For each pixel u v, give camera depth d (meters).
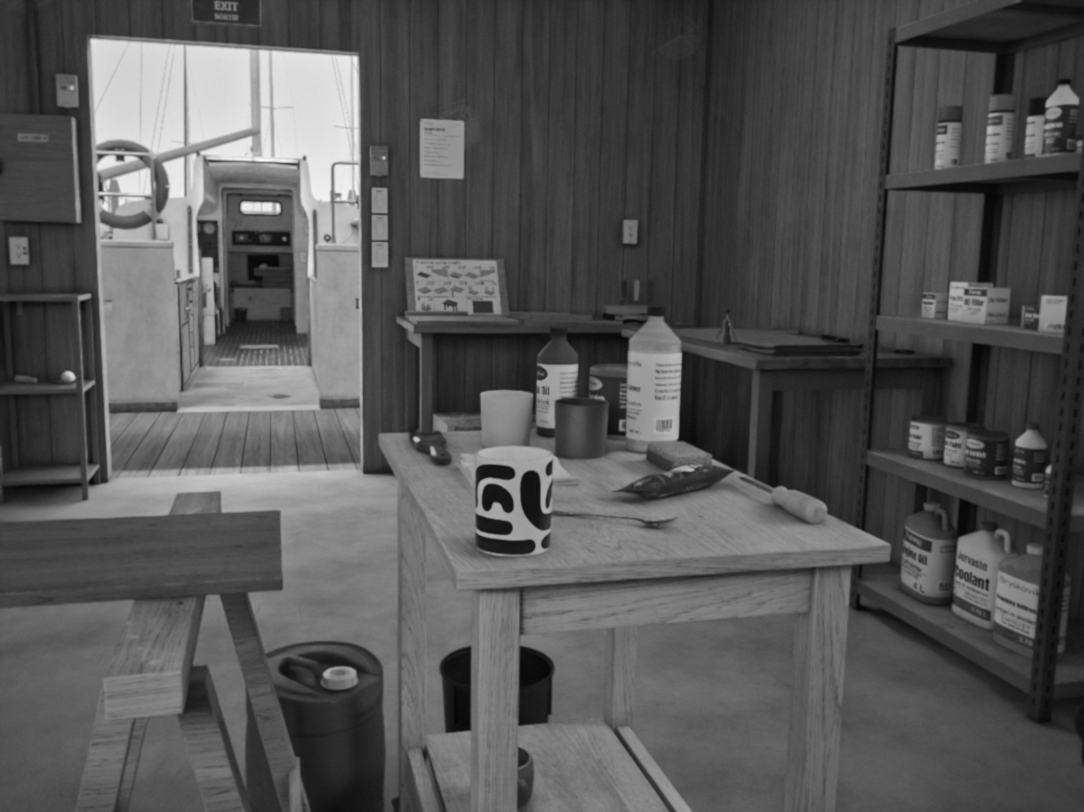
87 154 4.586
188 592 1.164
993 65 3.191
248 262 16.626
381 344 5.048
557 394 1.759
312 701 1.787
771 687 2.662
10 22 4.430
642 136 5.223
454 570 1.032
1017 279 3.108
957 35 3.026
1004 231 3.159
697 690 2.635
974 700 2.605
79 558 1.243
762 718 2.482
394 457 1.578
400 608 1.772
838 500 4.129
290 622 3.064
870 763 2.270
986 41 3.101
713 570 1.094
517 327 4.527
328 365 7.262
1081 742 2.180
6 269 4.574
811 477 4.335
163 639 1.038
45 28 4.468
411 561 1.759
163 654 1.000
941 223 3.456
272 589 1.188
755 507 1.303
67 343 4.684
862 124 3.905
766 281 4.694
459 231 5.061
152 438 5.966
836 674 1.189
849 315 4.021
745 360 3.286
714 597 1.145
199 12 4.611
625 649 1.888
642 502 1.319
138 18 4.554
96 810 1.039
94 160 4.633
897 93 3.683
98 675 2.661
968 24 2.883
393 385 5.094
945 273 3.441
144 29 4.567
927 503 3.068
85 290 4.669
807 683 1.188
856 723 2.464
